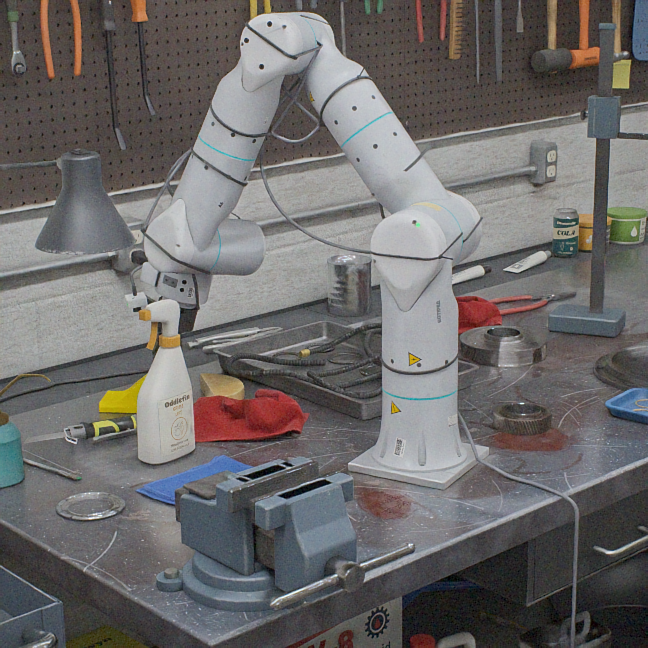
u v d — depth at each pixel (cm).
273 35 237.9
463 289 359.3
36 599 207.0
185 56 307.4
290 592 187.4
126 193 307.0
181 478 244.8
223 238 258.0
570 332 321.9
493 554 229.1
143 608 204.2
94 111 295.5
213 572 203.8
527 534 233.8
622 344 314.3
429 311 238.0
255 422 264.3
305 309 344.3
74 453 258.2
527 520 233.1
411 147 244.2
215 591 202.8
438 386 242.1
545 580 242.2
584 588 341.8
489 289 357.8
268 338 309.6
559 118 394.0
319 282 348.3
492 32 367.2
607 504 246.7
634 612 341.6
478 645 328.6
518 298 347.4
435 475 242.7
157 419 249.8
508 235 389.9
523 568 239.1
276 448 259.2
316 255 345.9
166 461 252.5
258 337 308.8
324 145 337.9
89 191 227.6
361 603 211.2
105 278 307.9
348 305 337.1
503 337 304.3
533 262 377.2
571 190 403.5
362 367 299.3
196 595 203.8
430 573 220.0
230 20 313.2
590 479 244.0
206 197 249.8
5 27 278.8
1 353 294.9
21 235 292.5
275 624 200.5
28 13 281.4
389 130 243.0
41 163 235.5
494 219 384.9
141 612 204.8
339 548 195.6
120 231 229.3
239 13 314.4
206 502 206.3
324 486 197.3
